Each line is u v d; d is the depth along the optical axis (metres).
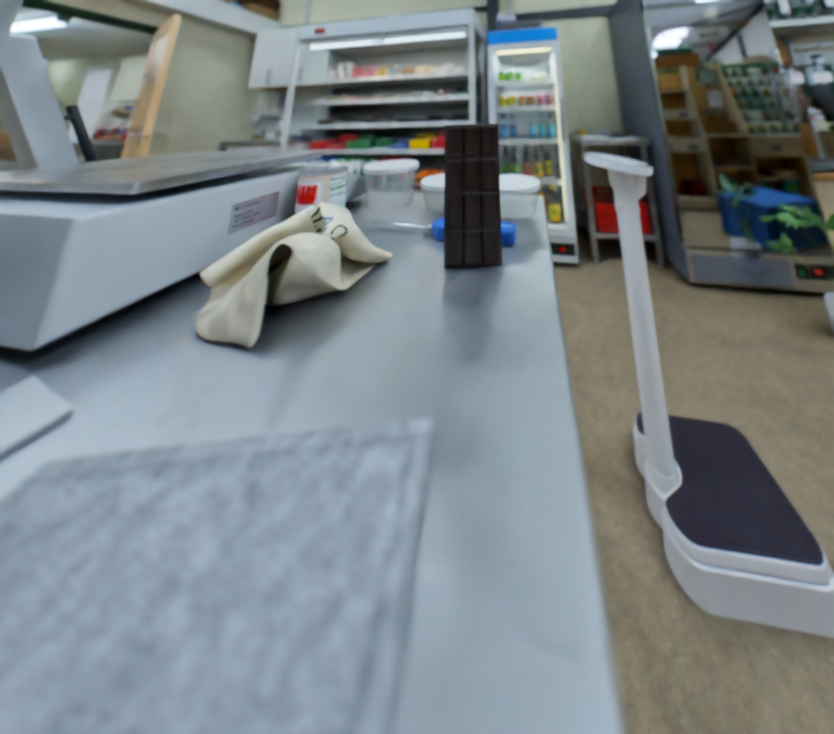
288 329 0.212
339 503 0.112
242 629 0.085
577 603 0.090
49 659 0.081
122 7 2.202
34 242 0.205
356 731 0.070
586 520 0.108
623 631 0.510
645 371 0.708
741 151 1.570
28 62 0.357
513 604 0.090
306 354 0.189
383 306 0.235
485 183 0.308
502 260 0.305
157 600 0.090
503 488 0.118
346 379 0.170
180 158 0.401
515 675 0.078
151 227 0.243
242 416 0.150
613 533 0.629
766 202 1.497
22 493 0.118
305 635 0.084
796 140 1.532
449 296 0.246
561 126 1.901
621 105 2.439
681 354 1.087
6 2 0.307
